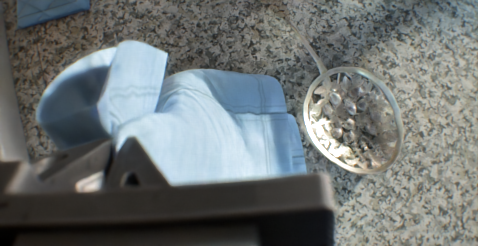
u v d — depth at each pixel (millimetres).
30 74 375
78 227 61
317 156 353
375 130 350
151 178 103
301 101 363
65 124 120
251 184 63
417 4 381
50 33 383
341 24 378
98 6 388
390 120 350
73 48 379
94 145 111
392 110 360
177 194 63
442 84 364
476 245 332
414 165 349
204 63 372
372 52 371
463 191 343
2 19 385
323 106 354
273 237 62
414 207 342
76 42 380
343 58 371
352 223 340
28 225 61
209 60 373
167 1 386
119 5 387
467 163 348
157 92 220
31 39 383
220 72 340
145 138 134
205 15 382
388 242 336
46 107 134
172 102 222
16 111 362
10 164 73
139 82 180
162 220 60
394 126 347
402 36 374
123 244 59
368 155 346
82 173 97
